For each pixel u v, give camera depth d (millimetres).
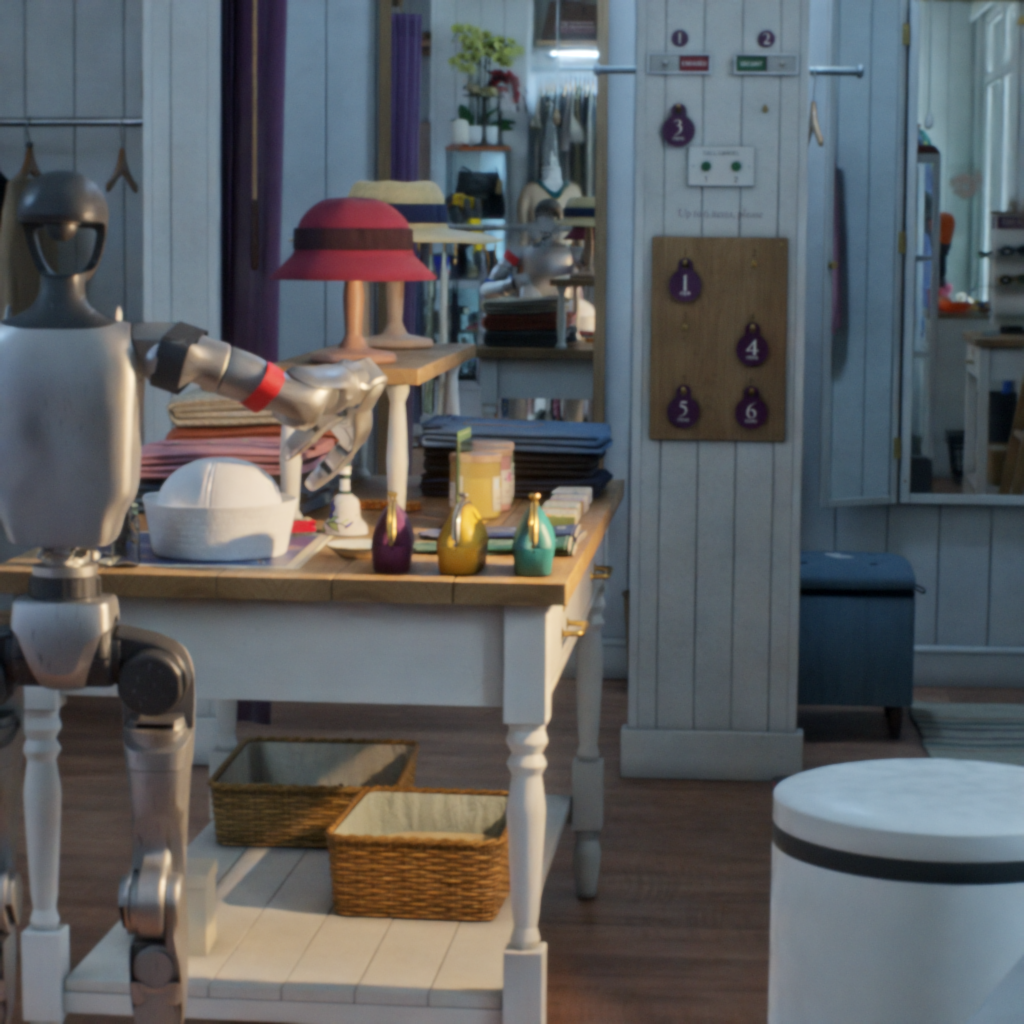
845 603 6437
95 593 3490
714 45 5838
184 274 6012
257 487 3779
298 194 7262
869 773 2759
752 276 5874
